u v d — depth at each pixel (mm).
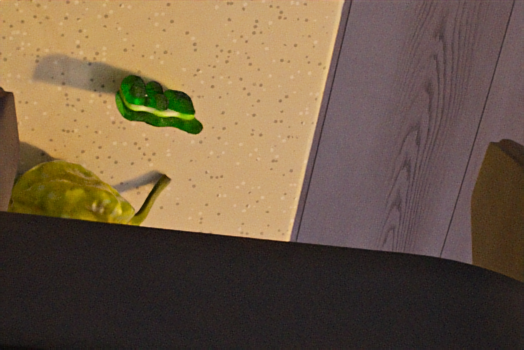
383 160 1520
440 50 1460
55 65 412
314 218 1540
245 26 421
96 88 420
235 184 452
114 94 422
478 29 1457
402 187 1547
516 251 127
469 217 1597
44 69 411
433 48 1456
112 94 422
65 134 426
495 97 1512
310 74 436
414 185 1550
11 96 143
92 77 417
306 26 426
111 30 410
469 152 1544
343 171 1515
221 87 431
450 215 1588
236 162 448
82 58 413
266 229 465
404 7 1419
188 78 426
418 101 1489
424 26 1438
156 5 409
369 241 1578
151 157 438
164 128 434
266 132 444
